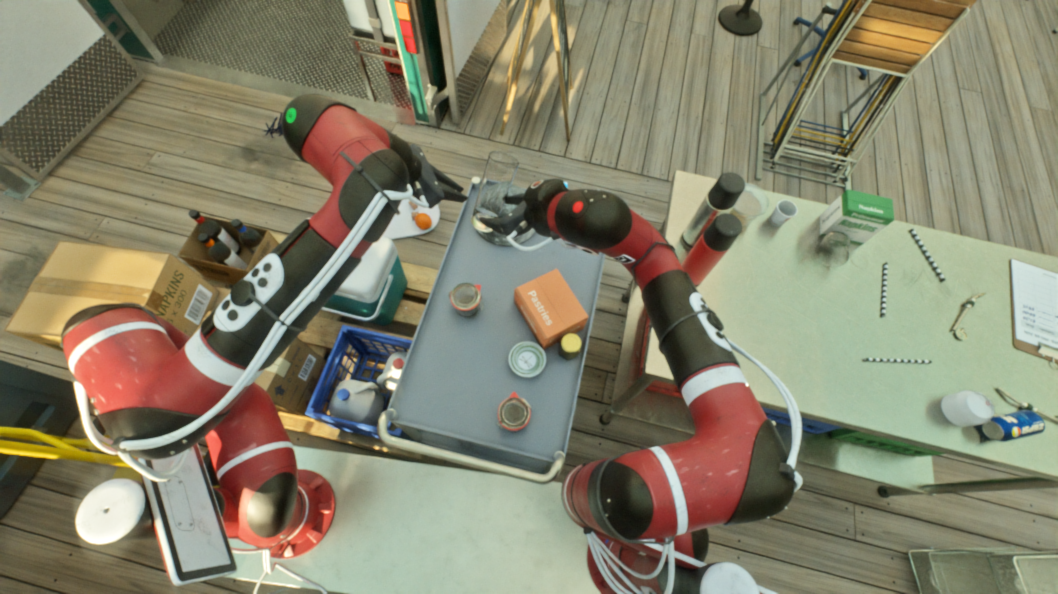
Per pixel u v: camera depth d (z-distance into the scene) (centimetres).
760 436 57.2
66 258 139.9
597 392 206.8
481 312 127.4
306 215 236.1
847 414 120.2
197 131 254.1
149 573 170.1
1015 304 136.1
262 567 113.9
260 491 87.4
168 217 231.2
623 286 229.4
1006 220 259.7
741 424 58.6
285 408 154.0
